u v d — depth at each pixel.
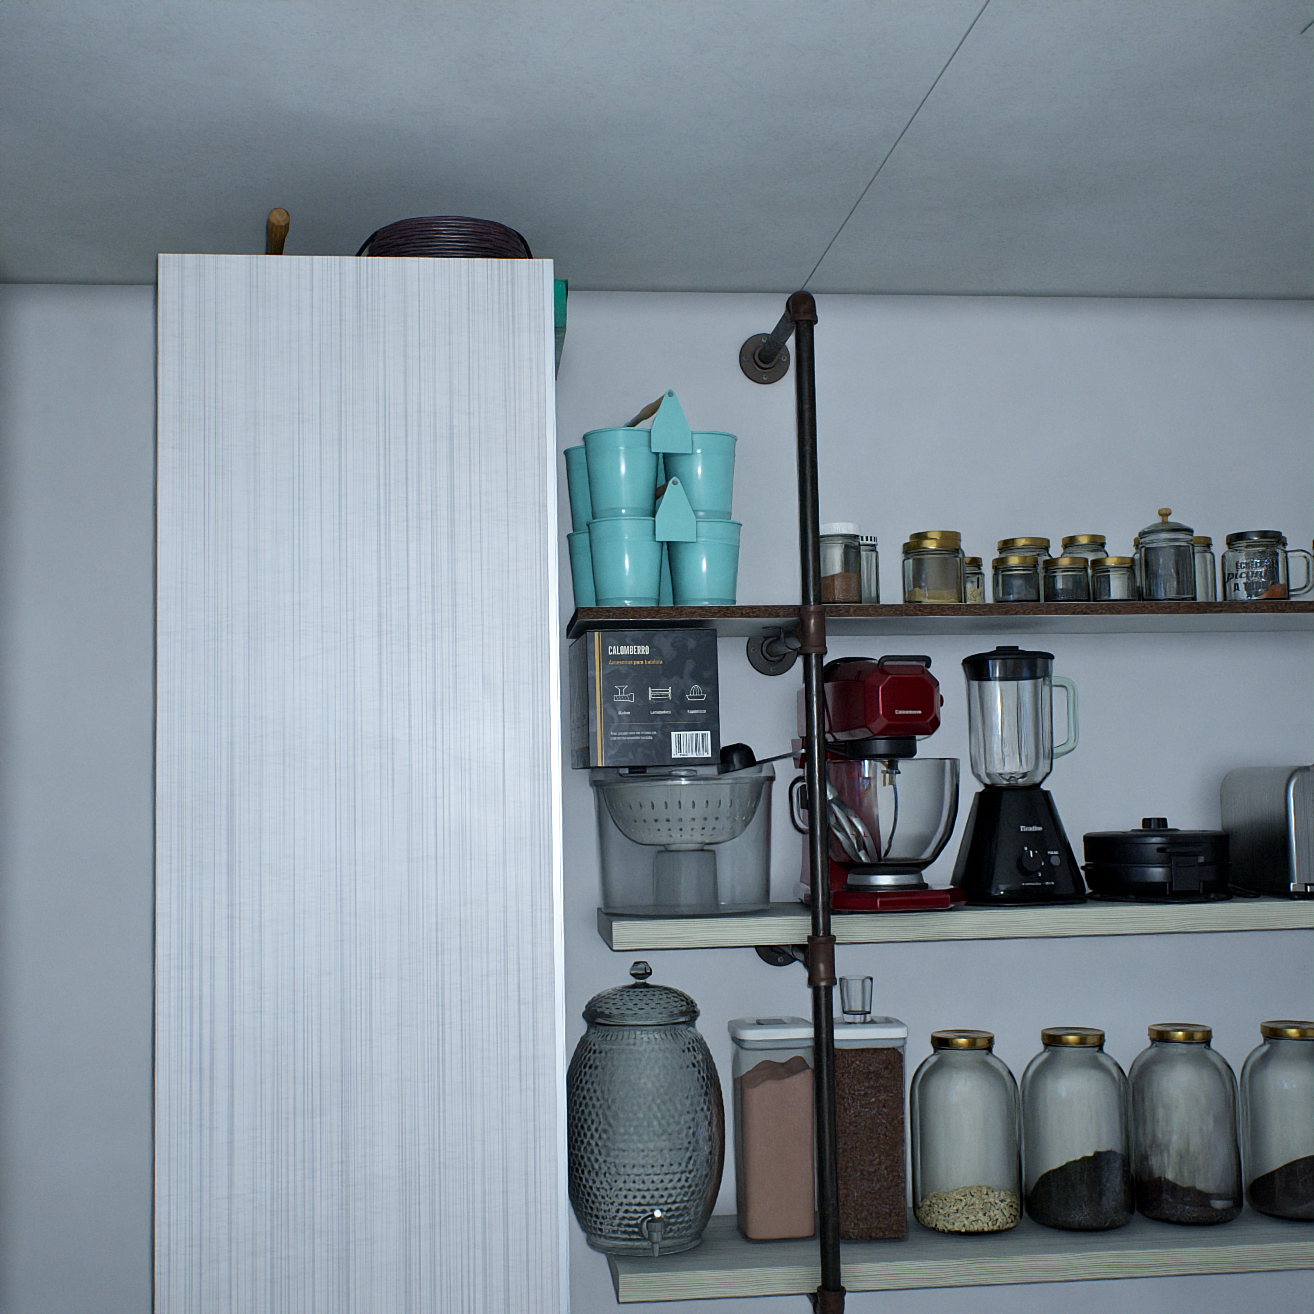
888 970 2.608
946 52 1.807
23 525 2.517
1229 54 1.827
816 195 2.237
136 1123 2.465
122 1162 2.459
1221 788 2.651
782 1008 2.585
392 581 1.945
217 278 1.951
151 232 2.328
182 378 1.937
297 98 1.891
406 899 1.917
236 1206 1.869
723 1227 2.469
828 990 2.260
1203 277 2.640
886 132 2.025
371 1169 1.889
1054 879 2.410
